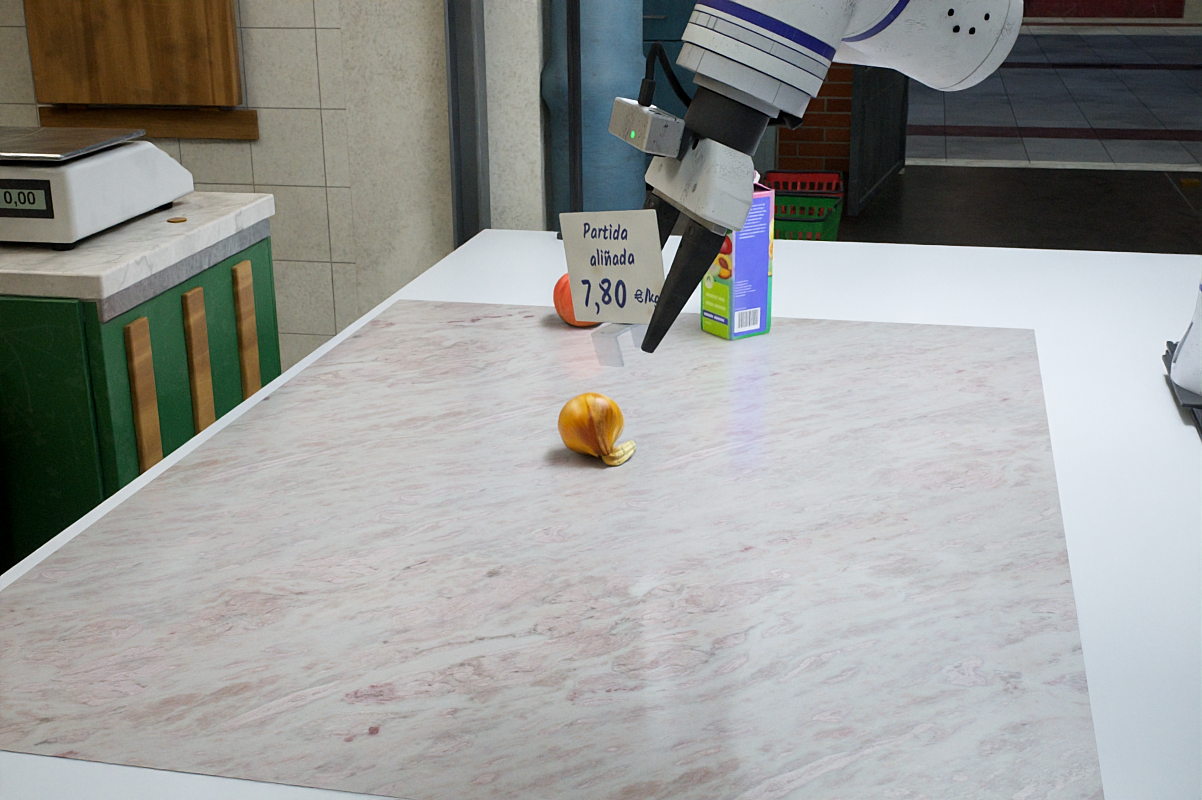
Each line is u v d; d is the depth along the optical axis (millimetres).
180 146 3034
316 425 1804
